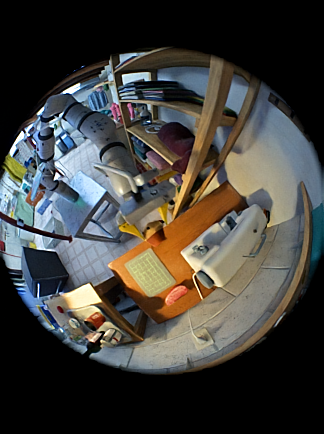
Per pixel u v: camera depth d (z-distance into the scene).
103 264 1.105
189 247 0.427
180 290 0.389
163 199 0.152
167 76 0.260
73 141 1.895
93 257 1.129
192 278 0.440
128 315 0.566
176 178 0.752
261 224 0.254
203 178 0.900
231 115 0.237
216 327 0.158
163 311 0.369
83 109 0.104
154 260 0.474
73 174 1.683
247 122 0.248
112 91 0.791
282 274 0.128
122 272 0.451
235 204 0.582
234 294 0.281
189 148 0.462
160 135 0.532
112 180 0.202
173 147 0.504
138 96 0.304
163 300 0.397
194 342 0.121
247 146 0.357
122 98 0.383
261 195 0.444
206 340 0.107
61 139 1.488
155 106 0.628
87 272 1.041
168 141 0.508
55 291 0.604
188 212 0.564
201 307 0.345
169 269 0.461
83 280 0.985
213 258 0.243
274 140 0.179
